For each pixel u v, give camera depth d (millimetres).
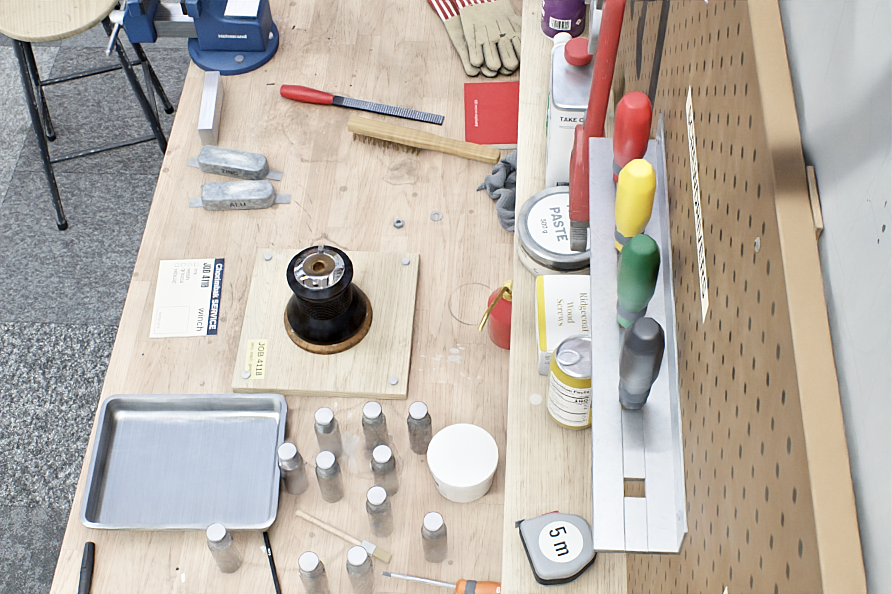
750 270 625
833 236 547
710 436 730
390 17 2210
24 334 2904
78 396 2796
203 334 1800
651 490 860
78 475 2674
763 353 585
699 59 828
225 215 1939
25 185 3189
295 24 2206
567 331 1347
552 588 1223
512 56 2096
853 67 521
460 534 1603
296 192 1964
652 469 870
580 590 1221
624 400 892
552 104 1391
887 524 452
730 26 708
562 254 1414
